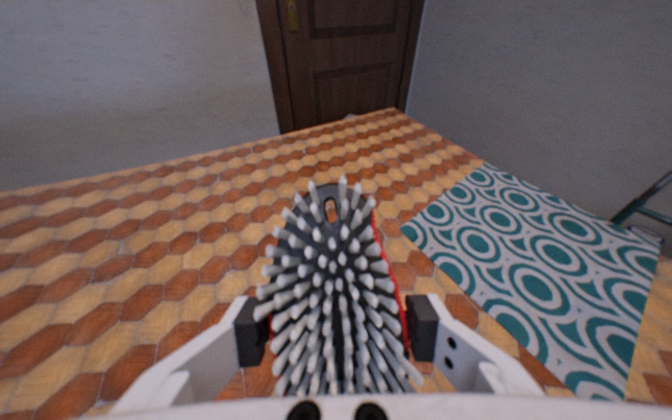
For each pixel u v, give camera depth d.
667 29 0.721
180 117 1.014
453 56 1.275
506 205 0.414
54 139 0.879
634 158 0.818
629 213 0.701
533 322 0.270
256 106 1.147
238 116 1.128
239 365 0.084
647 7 0.738
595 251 0.345
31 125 0.841
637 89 0.780
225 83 1.032
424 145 0.576
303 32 1.090
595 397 0.225
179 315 0.269
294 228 0.097
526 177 1.102
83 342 0.252
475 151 1.298
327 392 0.087
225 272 0.309
